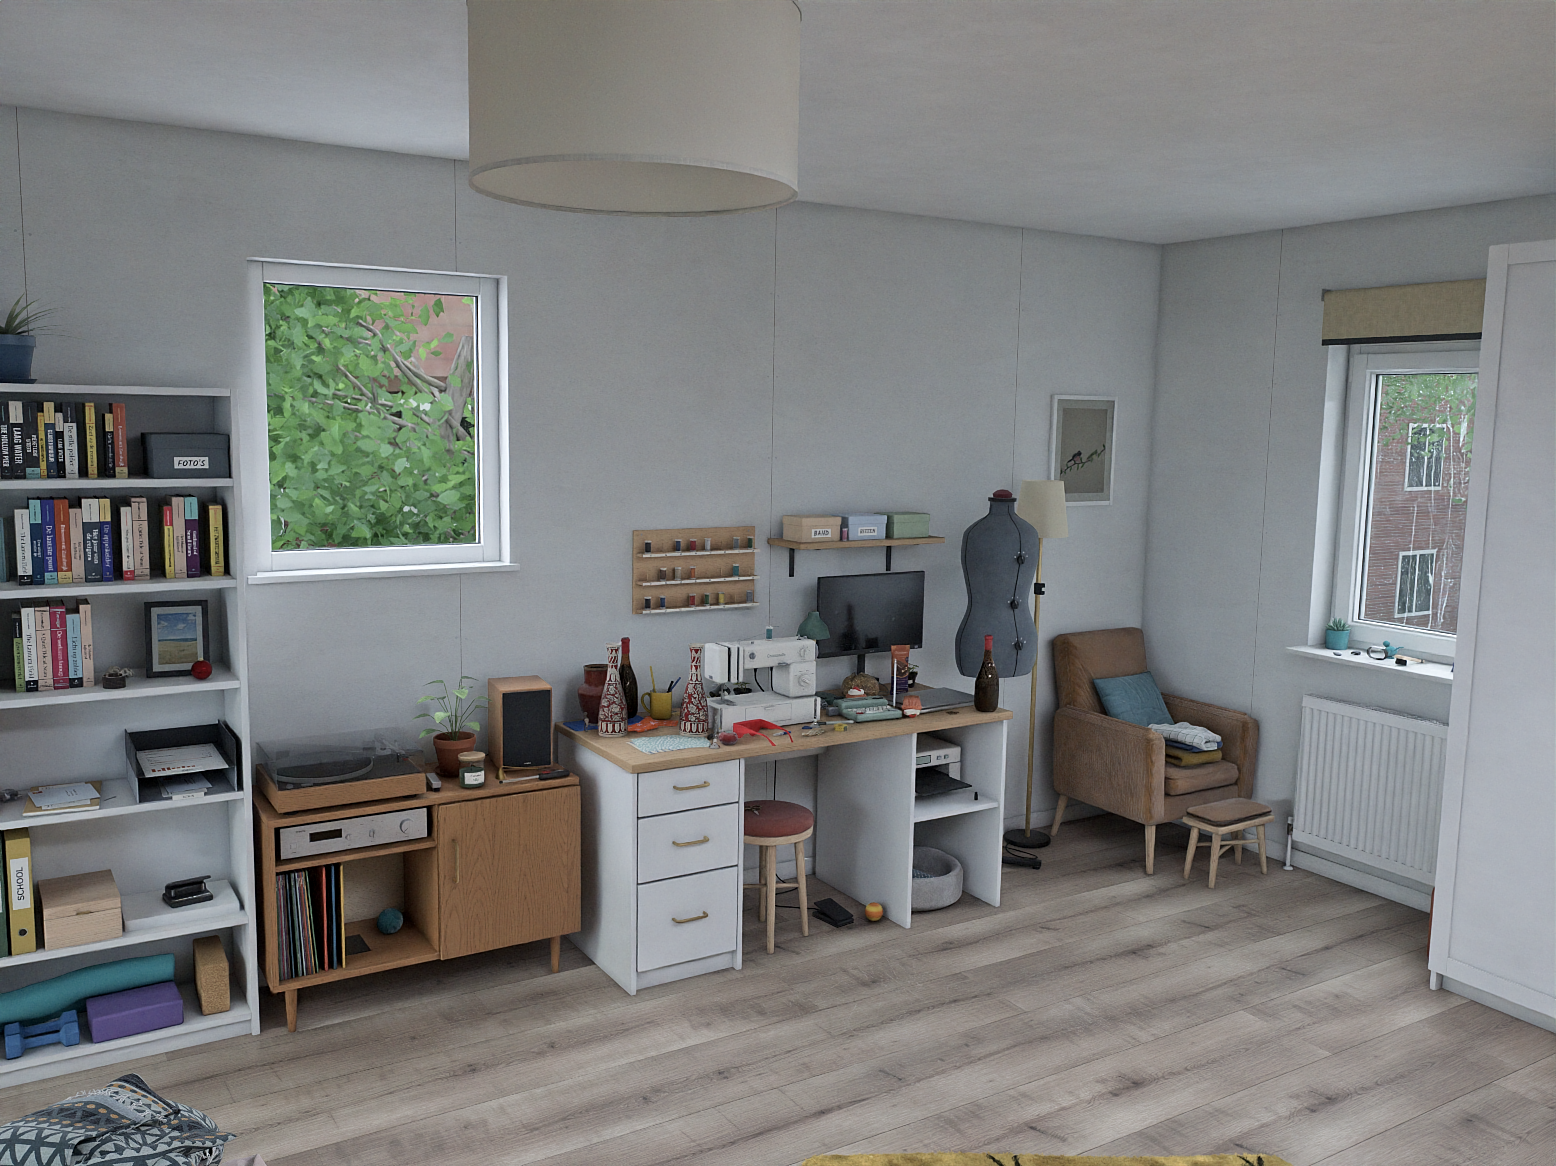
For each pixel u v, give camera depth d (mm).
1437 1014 3997
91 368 3611
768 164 1695
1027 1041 3778
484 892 3951
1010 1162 3145
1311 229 5112
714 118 1624
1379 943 4537
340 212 3911
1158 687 5901
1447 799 4075
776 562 4880
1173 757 5342
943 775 4886
